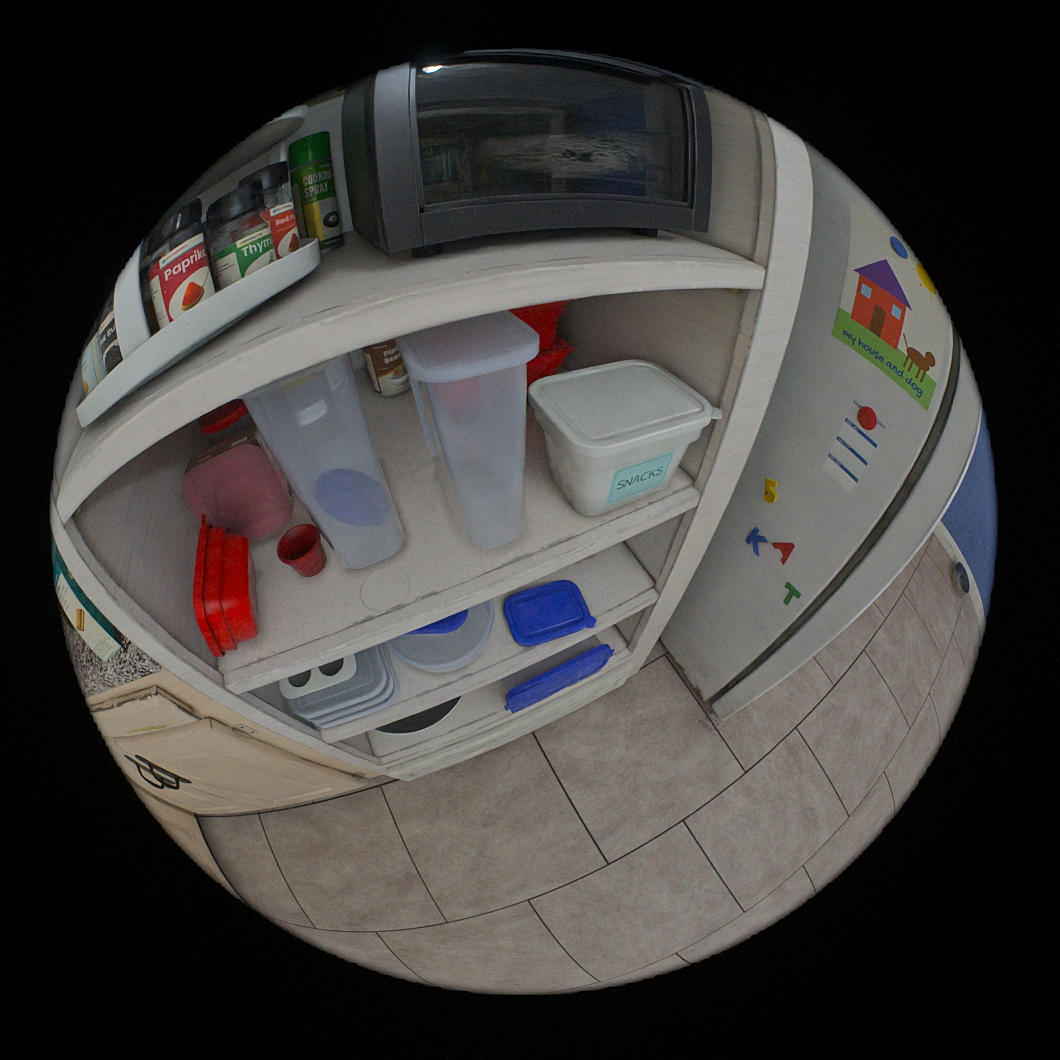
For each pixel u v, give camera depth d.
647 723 1.011
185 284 0.137
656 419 0.394
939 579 1.165
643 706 1.046
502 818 0.855
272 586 0.422
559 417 0.395
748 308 0.314
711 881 0.659
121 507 0.245
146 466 0.309
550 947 0.569
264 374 0.177
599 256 0.234
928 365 0.244
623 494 0.460
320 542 0.428
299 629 0.385
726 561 0.765
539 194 0.222
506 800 0.889
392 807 0.866
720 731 0.968
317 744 0.526
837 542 0.487
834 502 0.475
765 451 0.577
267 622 0.390
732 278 0.265
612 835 0.806
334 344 0.187
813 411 0.459
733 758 0.906
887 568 0.402
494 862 0.769
